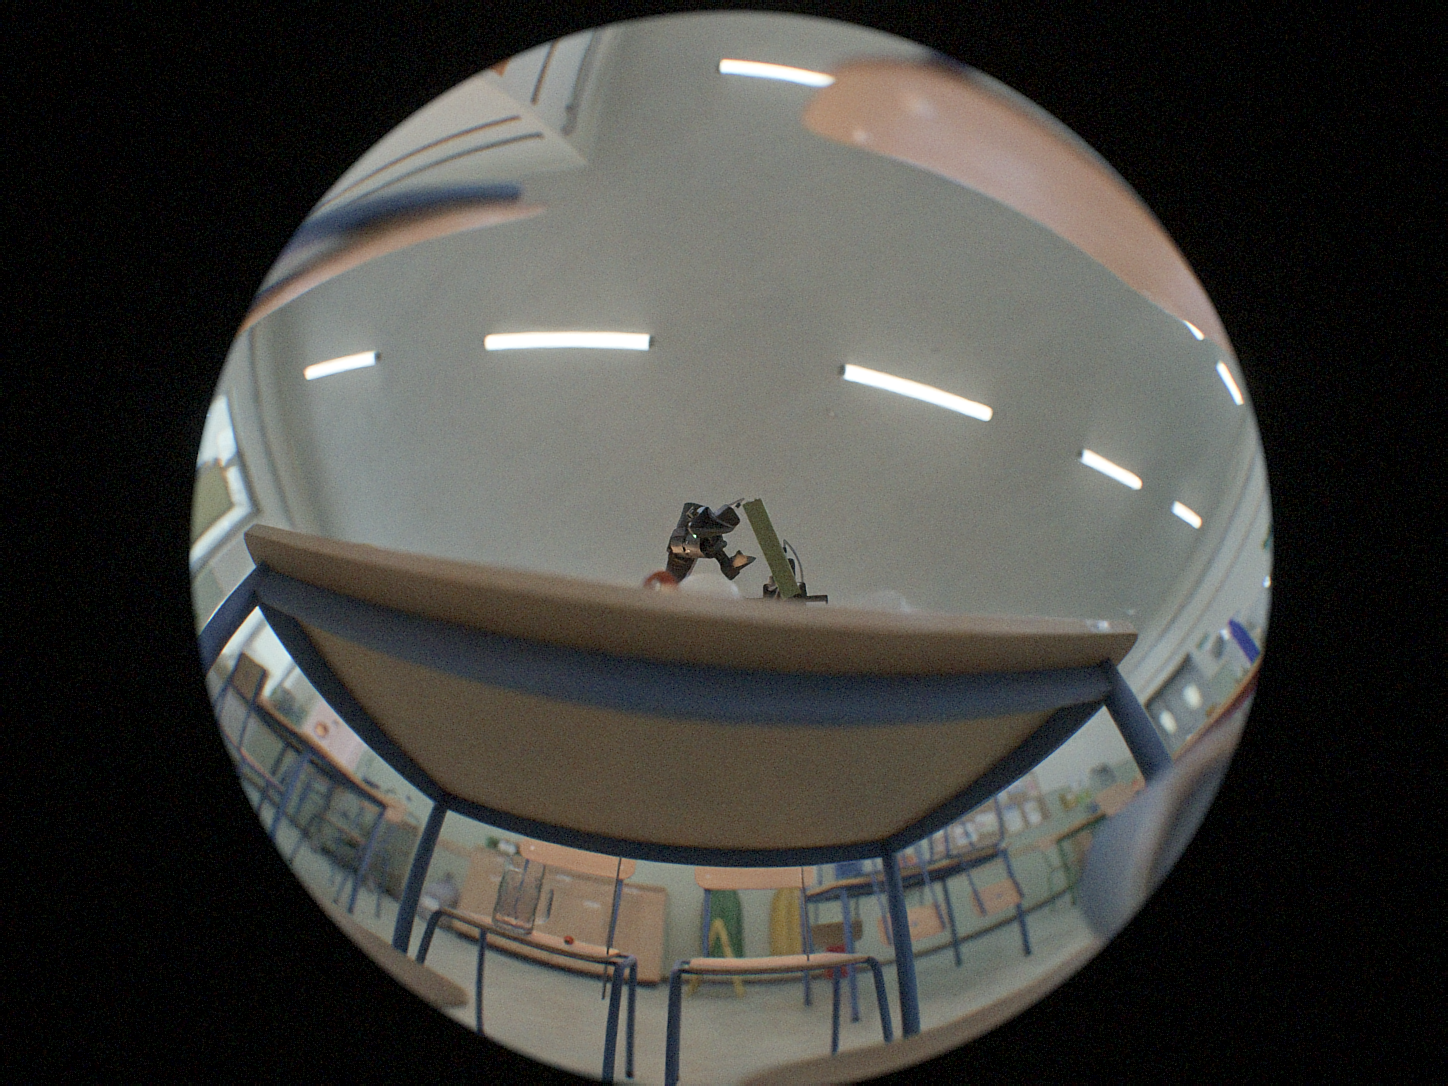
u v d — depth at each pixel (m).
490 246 1.676
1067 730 0.332
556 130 0.986
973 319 1.960
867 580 3.259
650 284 1.947
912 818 0.582
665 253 1.833
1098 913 0.055
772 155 1.443
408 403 2.261
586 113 1.104
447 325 1.957
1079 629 0.279
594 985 1.265
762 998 1.300
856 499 2.805
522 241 1.694
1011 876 1.161
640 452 2.608
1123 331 1.725
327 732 0.995
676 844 0.651
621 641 0.264
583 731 0.350
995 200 1.413
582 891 1.956
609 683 0.247
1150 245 0.066
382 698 0.370
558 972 1.375
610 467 2.671
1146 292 0.138
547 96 0.750
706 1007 1.097
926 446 2.532
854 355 2.193
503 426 2.451
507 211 0.125
